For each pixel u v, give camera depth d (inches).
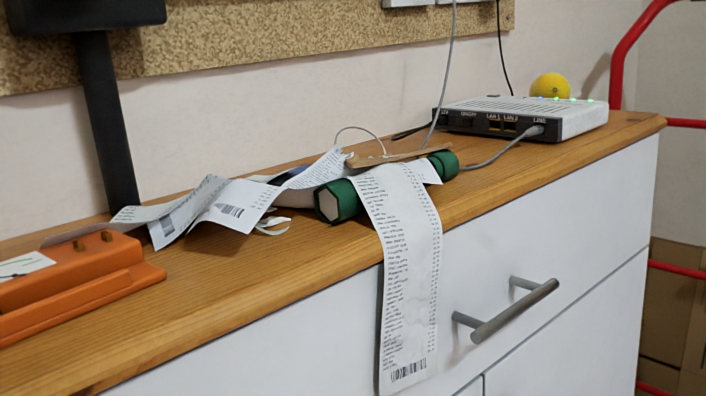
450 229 19.86
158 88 21.90
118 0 17.52
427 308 19.09
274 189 16.67
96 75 18.50
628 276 32.39
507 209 22.08
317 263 15.77
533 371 26.26
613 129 28.28
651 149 31.25
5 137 18.67
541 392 27.28
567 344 28.32
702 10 46.79
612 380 33.79
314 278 15.53
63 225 20.15
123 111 21.15
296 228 18.12
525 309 20.94
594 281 29.17
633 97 52.47
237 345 14.43
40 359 11.77
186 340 13.11
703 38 47.28
